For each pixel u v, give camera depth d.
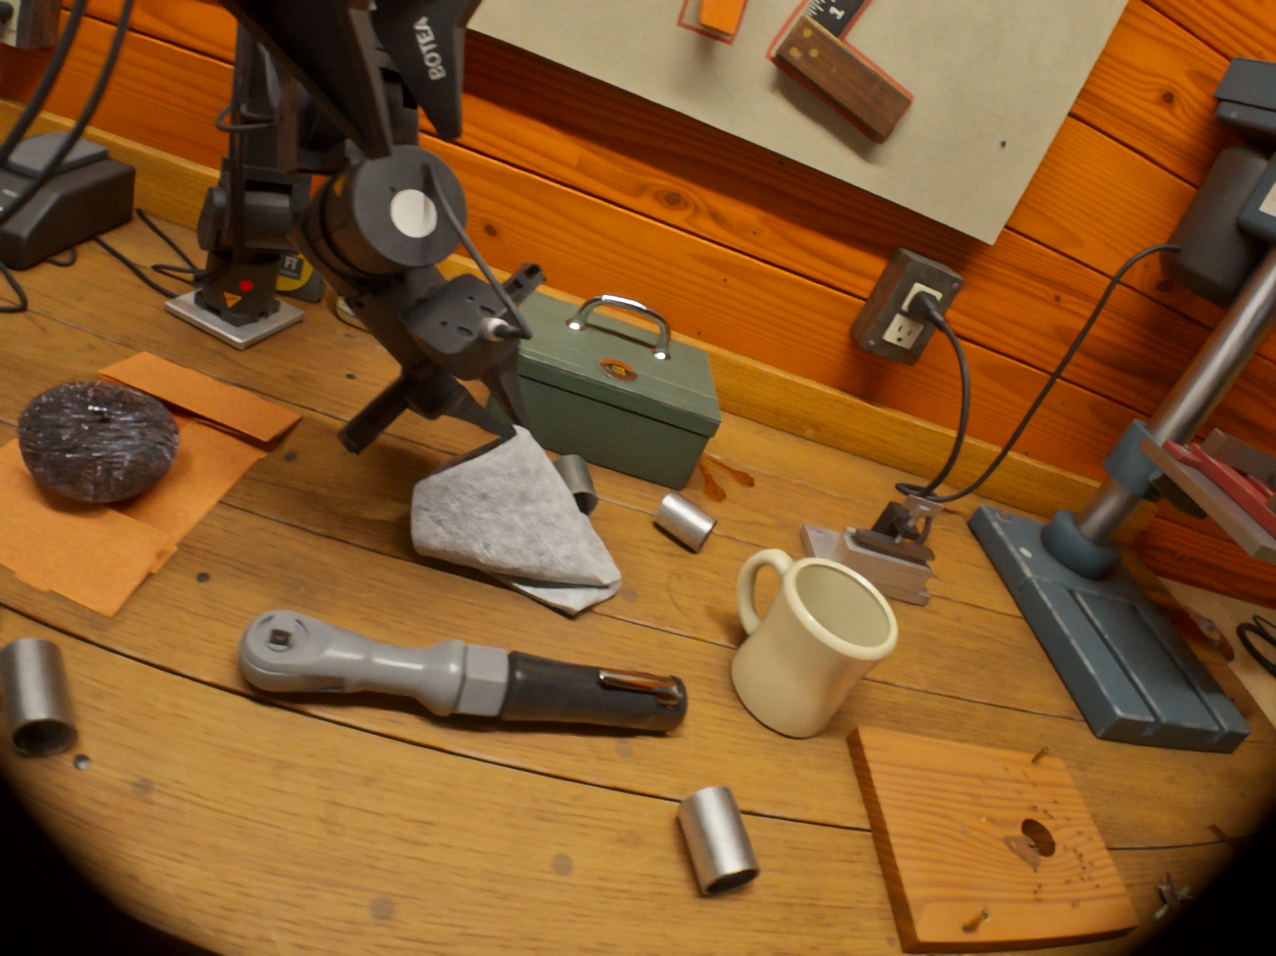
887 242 0.751
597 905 0.300
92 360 0.478
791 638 0.416
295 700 0.332
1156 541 0.959
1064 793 0.443
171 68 0.650
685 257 0.753
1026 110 0.659
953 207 0.701
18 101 0.648
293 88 0.364
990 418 0.854
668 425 0.602
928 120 0.662
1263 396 0.854
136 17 0.627
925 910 0.333
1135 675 0.577
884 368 0.819
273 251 0.575
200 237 0.546
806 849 0.364
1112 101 0.687
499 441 0.496
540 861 0.310
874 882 0.357
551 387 0.582
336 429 0.528
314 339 0.621
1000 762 0.452
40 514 0.344
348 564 0.422
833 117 0.660
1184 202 0.735
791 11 0.618
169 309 0.563
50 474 0.342
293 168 0.363
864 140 0.670
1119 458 0.691
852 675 0.408
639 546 0.546
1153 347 0.816
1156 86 0.680
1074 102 0.687
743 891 0.330
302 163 0.360
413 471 0.521
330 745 0.320
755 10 0.617
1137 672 0.582
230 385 0.521
